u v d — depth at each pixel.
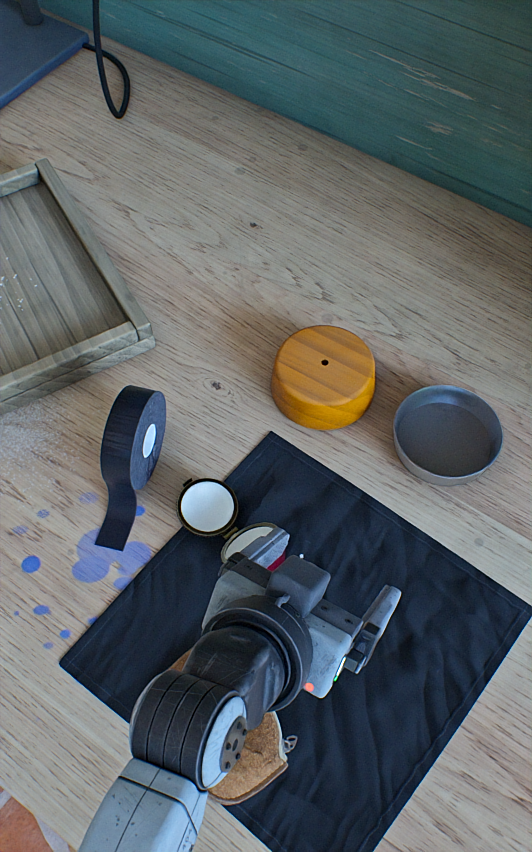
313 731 0.573
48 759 0.565
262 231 0.828
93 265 0.781
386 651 0.603
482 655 0.601
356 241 0.821
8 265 0.781
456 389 0.699
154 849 0.300
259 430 0.705
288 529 0.654
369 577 0.633
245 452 0.693
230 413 0.714
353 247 0.817
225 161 0.883
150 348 0.748
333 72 0.831
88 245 0.770
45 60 0.954
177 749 0.322
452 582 0.631
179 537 0.651
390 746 0.568
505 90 0.731
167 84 0.953
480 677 0.593
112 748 0.569
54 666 0.599
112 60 0.968
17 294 0.762
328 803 0.549
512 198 0.816
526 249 0.815
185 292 0.786
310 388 0.679
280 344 0.753
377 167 0.878
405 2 0.725
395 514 0.662
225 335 0.759
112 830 0.307
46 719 0.579
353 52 0.798
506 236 0.824
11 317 0.748
